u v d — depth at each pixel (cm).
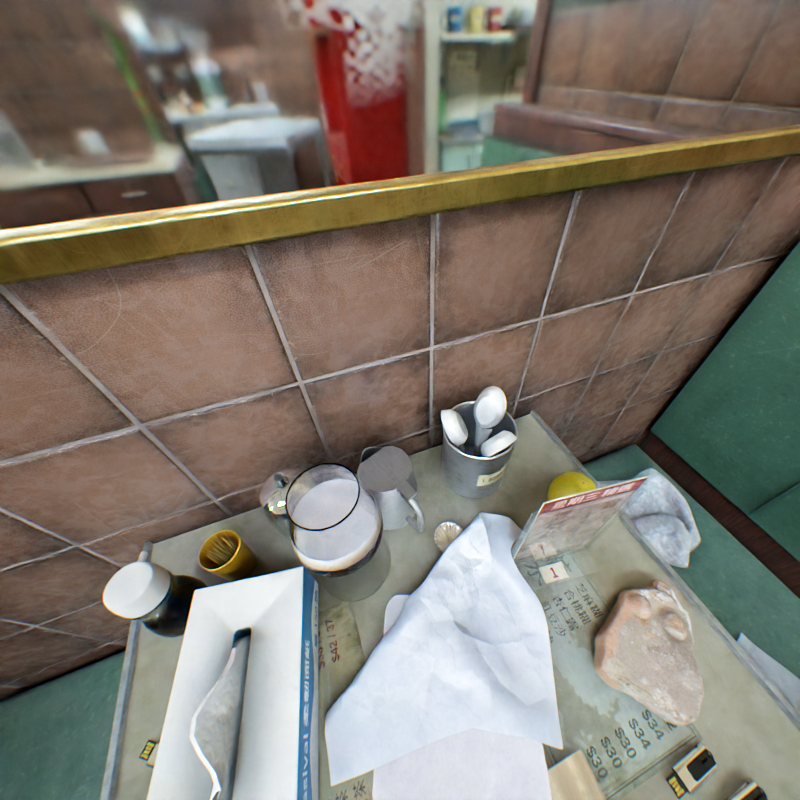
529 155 27.1
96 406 29.1
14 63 15.5
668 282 47.8
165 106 18.1
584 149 28.5
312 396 37.5
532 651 34.6
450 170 25.6
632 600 35.2
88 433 30.5
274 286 27.8
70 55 15.9
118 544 42.1
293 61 18.7
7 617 43.7
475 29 20.6
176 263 24.2
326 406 39.3
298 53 18.6
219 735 25.0
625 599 35.7
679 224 40.6
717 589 64.4
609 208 35.1
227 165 20.6
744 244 48.3
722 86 29.2
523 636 35.5
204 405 33.1
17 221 18.9
